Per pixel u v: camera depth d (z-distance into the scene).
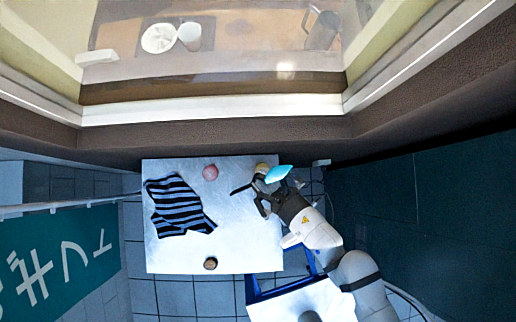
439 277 0.582
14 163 0.764
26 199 0.768
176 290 1.626
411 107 0.400
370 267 0.394
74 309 0.945
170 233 0.821
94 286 0.823
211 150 0.764
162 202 0.810
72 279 0.698
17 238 0.487
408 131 0.591
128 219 1.693
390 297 1.661
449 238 0.565
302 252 1.707
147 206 0.835
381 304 0.349
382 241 0.945
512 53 0.184
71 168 1.120
